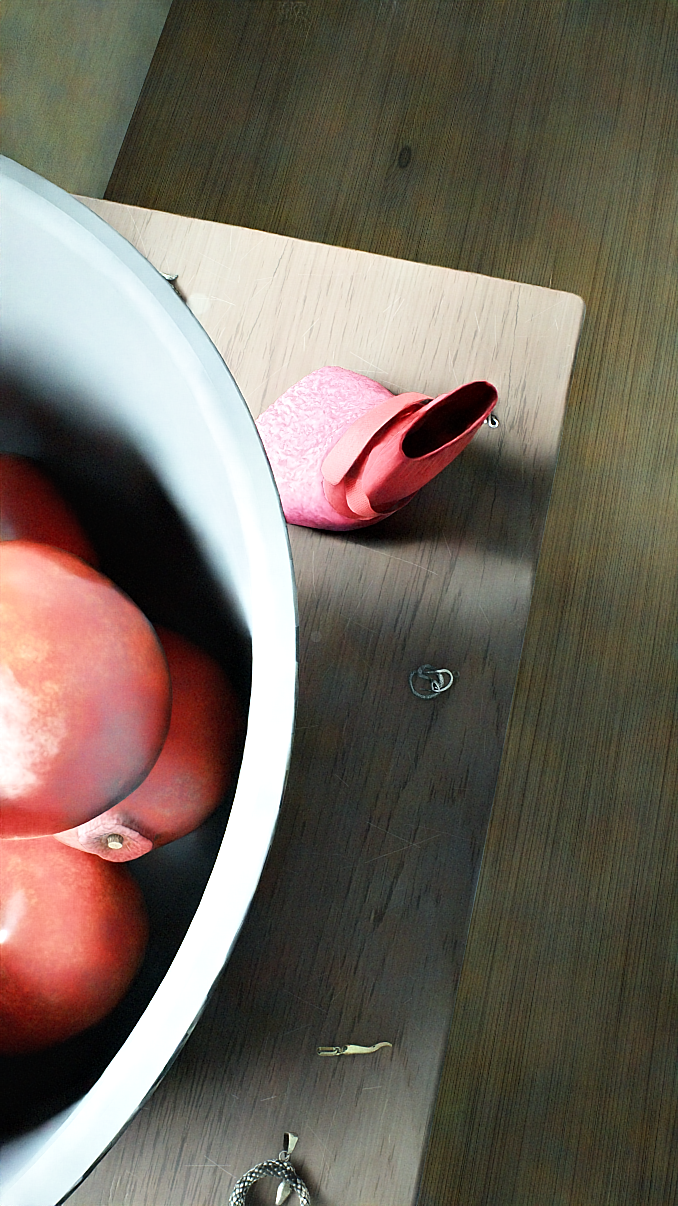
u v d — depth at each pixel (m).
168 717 0.321
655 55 1.558
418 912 0.472
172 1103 0.449
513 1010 1.173
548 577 1.321
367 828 0.482
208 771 0.378
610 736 1.262
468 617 0.512
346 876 0.476
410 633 0.509
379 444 0.473
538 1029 1.167
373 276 0.568
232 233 0.576
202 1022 0.458
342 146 1.512
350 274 0.568
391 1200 0.438
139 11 1.470
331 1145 0.444
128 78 1.484
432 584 0.517
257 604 0.235
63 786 0.294
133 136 1.518
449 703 0.499
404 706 0.499
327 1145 0.444
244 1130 0.446
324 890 0.474
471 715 0.498
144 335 0.267
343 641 0.508
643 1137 1.135
